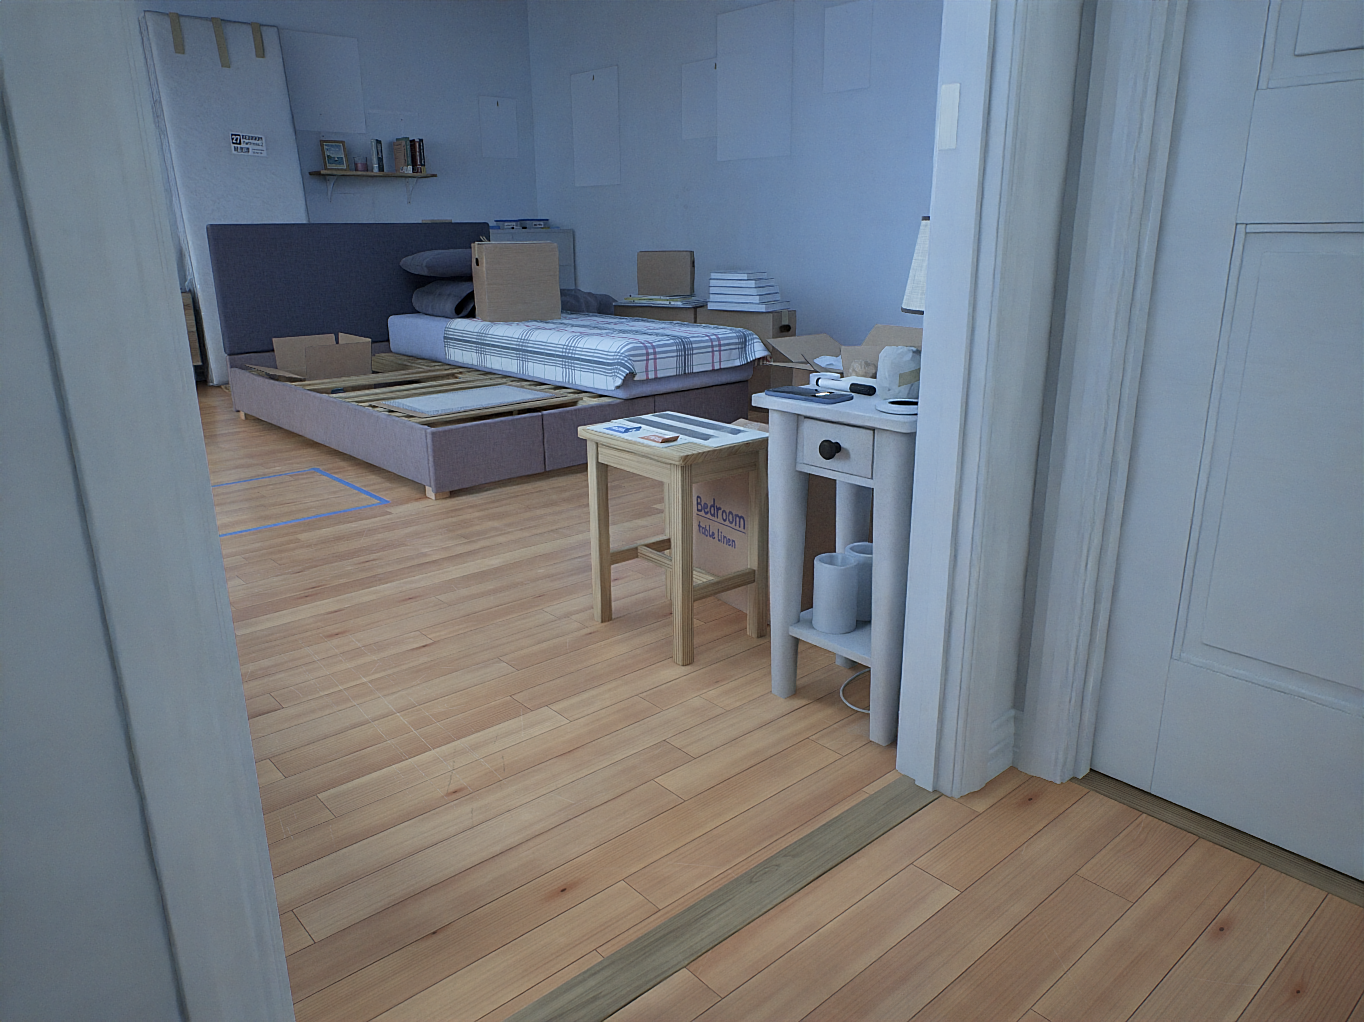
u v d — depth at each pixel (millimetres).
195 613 672
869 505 1854
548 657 2002
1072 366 1367
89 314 586
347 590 2387
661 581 2424
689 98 5690
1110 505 1411
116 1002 703
